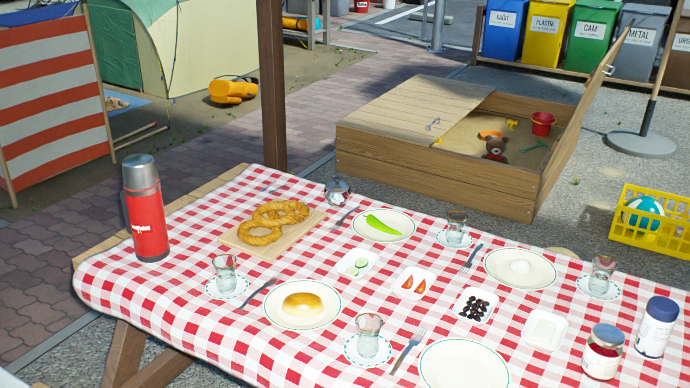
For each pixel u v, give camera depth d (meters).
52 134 3.447
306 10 8.152
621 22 5.250
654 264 2.957
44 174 3.463
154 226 1.552
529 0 5.589
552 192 3.627
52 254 2.920
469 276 1.579
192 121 4.548
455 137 3.994
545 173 3.096
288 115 4.709
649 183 3.767
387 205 1.902
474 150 3.811
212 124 4.502
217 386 2.186
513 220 3.309
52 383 2.181
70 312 2.537
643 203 3.074
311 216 1.811
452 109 3.933
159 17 4.807
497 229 3.224
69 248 2.970
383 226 1.747
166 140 4.210
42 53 3.247
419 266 1.615
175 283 1.516
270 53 2.767
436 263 1.629
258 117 4.655
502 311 1.453
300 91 5.249
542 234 3.188
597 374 1.237
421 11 8.625
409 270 1.564
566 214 3.388
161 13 4.818
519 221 3.291
